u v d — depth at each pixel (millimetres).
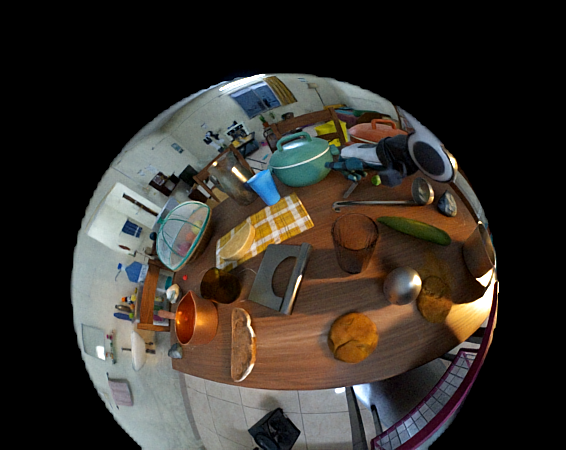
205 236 443
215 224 517
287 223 339
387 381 553
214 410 1138
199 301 327
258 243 362
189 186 2316
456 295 135
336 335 220
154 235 2861
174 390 1243
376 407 524
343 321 221
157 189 1507
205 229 408
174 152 1710
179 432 901
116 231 1689
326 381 213
